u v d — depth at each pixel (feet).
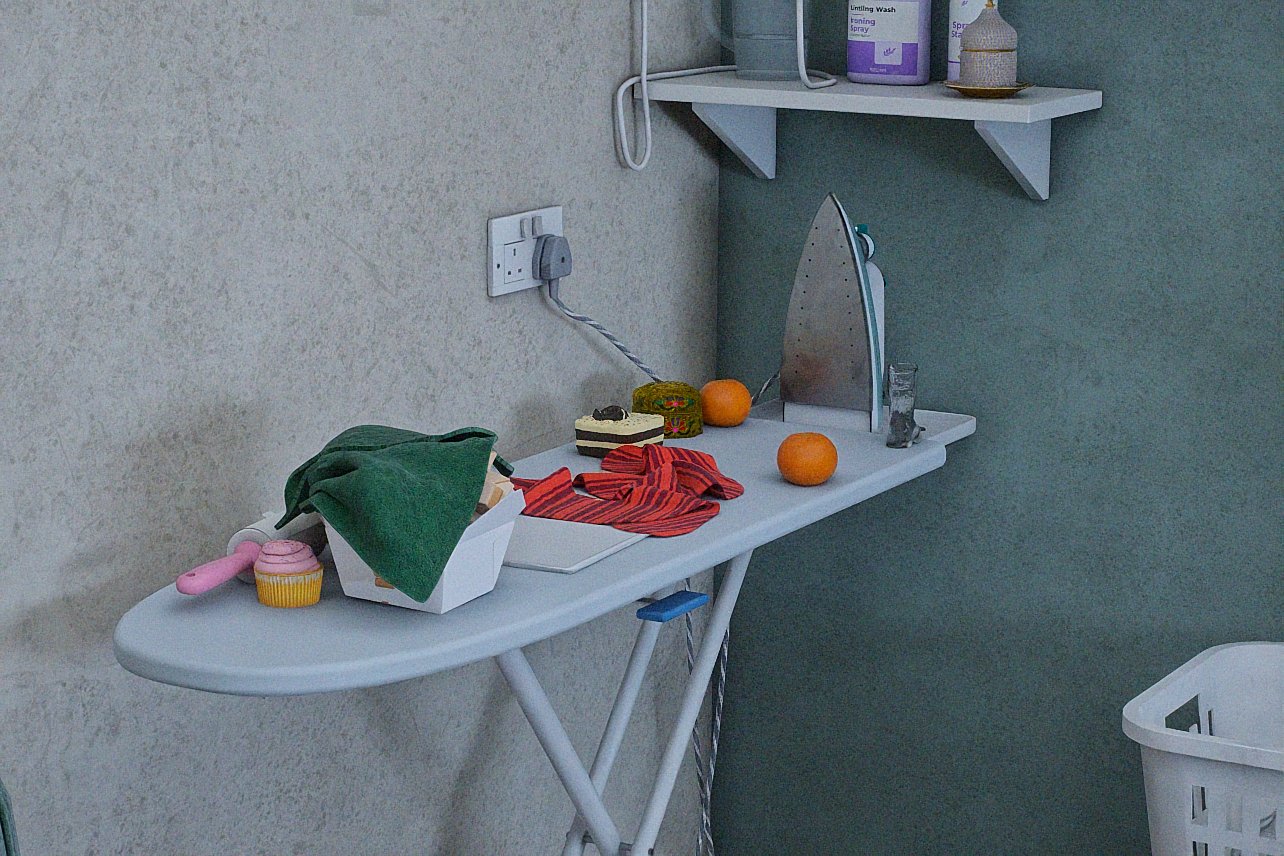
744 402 11.408
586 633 11.856
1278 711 11.250
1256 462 11.458
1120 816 11.991
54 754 9.134
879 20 11.585
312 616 8.755
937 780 12.372
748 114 11.996
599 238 11.616
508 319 11.108
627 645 12.154
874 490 10.668
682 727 10.602
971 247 11.891
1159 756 10.276
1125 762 11.940
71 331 8.993
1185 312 11.497
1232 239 11.355
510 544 9.563
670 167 12.039
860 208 12.103
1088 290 11.677
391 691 10.698
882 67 11.613
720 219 12.428
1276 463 11.419
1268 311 11.333
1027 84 11.256
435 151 10.573
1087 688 11.967
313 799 10.350
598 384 11.729
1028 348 11.844
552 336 11.392
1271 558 11.494
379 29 10.200
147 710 9.503
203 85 9.411
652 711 12.397
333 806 10.460
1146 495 11.703
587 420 10.881
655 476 10.331
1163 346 11.564
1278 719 11.251
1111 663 11.897
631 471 10.649
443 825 11.094
